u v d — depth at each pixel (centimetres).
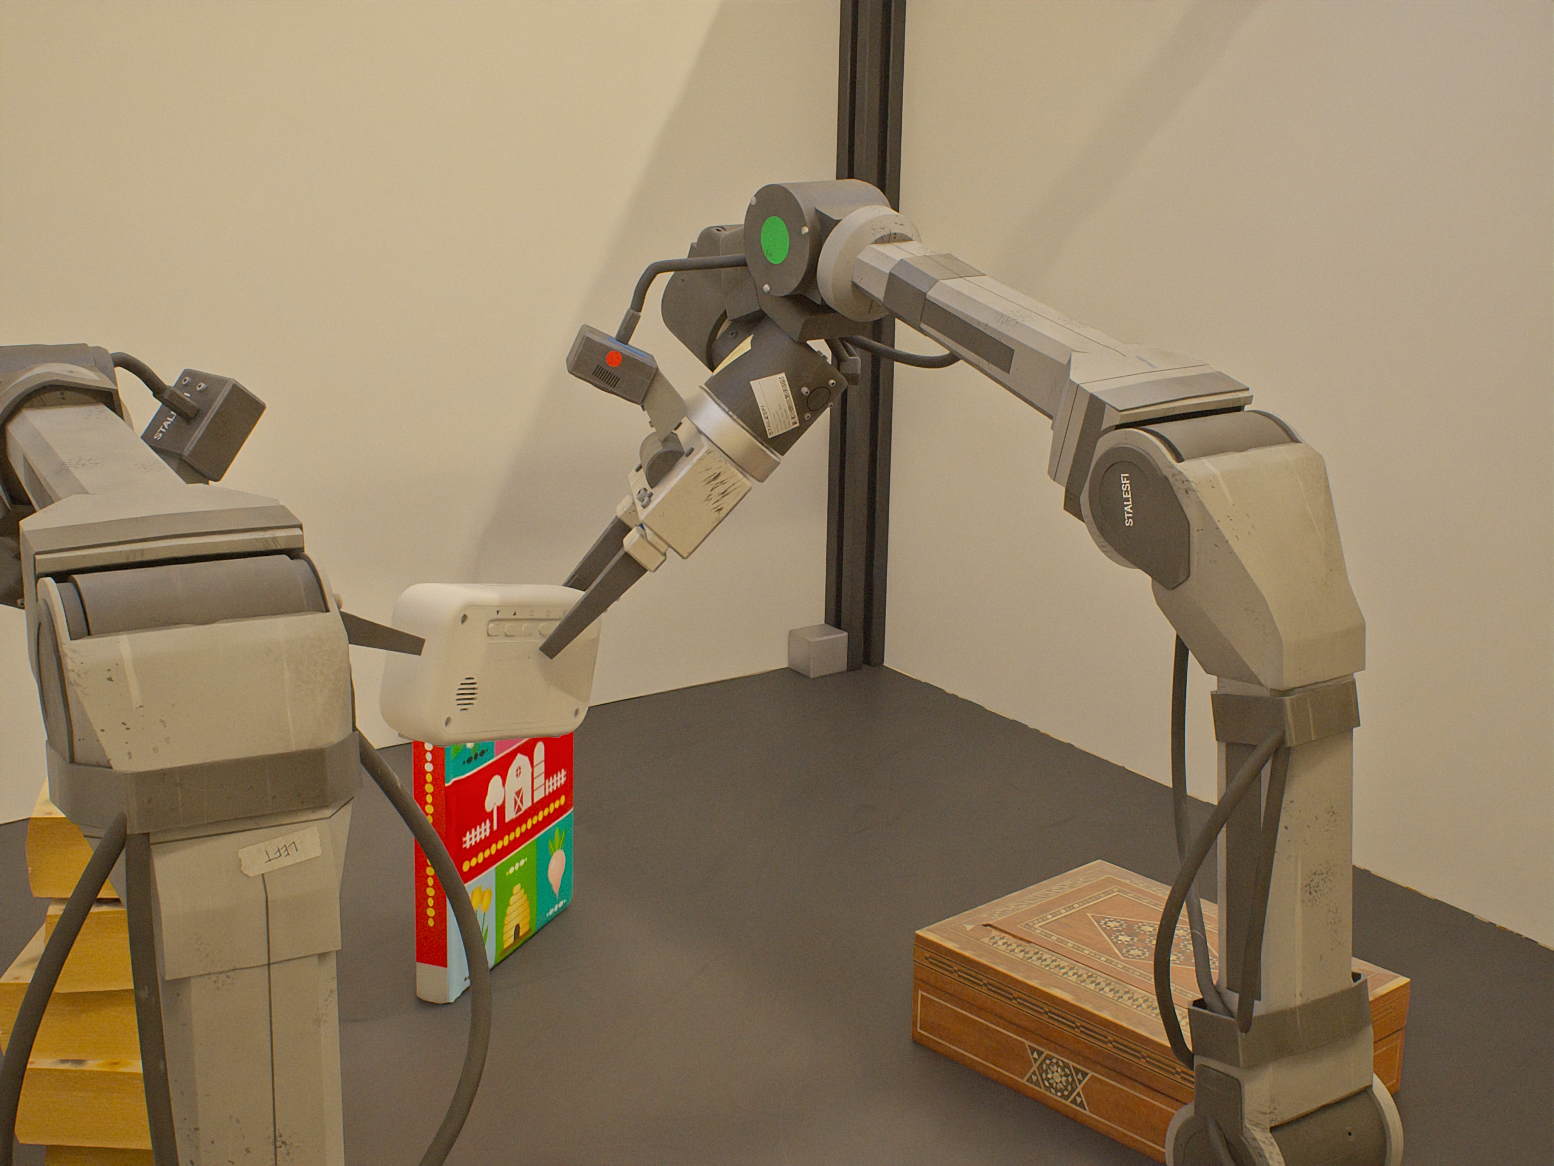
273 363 165.4
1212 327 163.1
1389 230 148.9
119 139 155.2
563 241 177.1
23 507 86.5
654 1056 129.6
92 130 154.0
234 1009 64.3
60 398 86.4
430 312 171.8
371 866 155.4
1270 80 155.5
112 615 65.3
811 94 187.5
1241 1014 91.5
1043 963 125.8
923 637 196.2
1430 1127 123.6
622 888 152.6
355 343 168.8
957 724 186.2
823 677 197.5
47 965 62.3
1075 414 95.0
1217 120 160.0
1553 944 146.2
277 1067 65.3
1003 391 183.0
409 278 170.2
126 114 155.1
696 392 116.6
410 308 170.8
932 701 191.8
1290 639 89.7
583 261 178.6
